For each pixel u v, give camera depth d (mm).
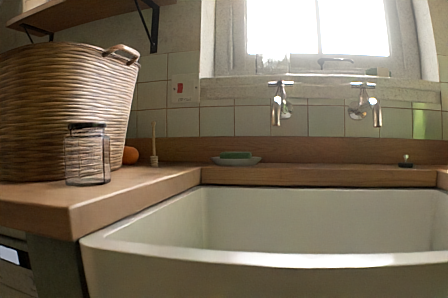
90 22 994
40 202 336
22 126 477
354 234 698
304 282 284
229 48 1074
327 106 870
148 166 815
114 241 346
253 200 736
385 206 681
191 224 678
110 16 971
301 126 889
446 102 798
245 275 294
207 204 756
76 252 358
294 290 286
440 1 769
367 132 855
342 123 867
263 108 904
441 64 789
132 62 651
